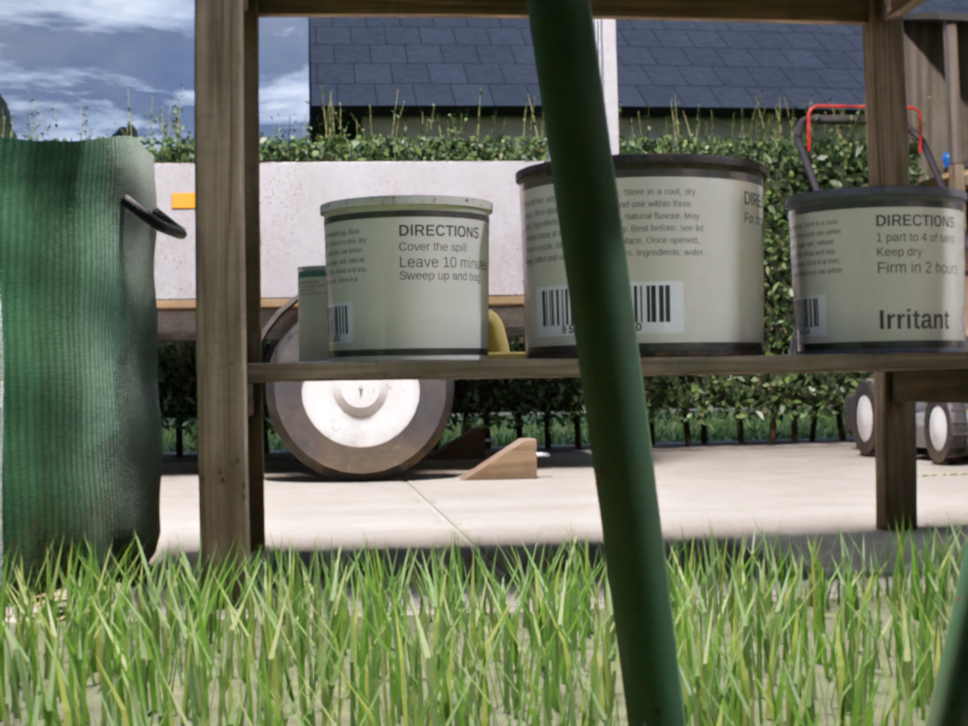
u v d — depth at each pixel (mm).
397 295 1504
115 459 1537
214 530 1410
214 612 1202
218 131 1419
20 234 1438
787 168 4805
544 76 522
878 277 1557
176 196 3382
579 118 519
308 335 1693
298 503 2725
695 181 1530
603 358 532
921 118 4626
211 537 1410
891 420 2002
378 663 1050
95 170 1510
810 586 1328
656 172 1524
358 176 3426
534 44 522
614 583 550
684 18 2005
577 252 527
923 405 3882
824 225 1586
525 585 1148
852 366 1525
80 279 1488
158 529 1681
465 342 1528
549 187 1573
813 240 1599
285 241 3407
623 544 542
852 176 4777
